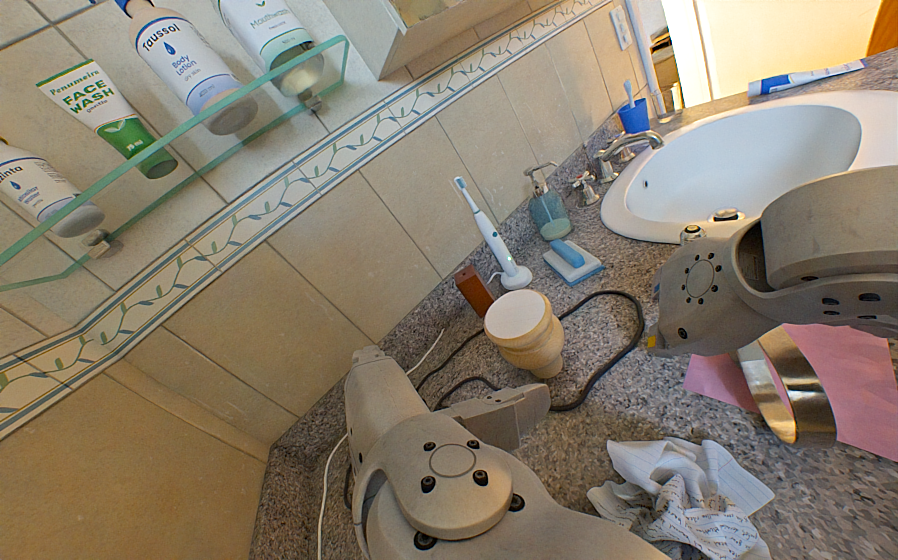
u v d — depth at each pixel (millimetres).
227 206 358
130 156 247
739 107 490
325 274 436
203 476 303
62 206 224
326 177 411
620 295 347
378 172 449
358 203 442
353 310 468
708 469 167
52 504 178
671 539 144
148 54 231
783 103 397
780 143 425
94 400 260
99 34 262
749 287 111
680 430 204
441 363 464
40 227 197
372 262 470
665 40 2841
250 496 334
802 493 136
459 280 463
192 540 241
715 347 147
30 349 237
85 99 227
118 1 220
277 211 388
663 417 219
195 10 301
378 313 490
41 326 262
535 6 542
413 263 507
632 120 632
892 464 123
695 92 1207
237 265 376
